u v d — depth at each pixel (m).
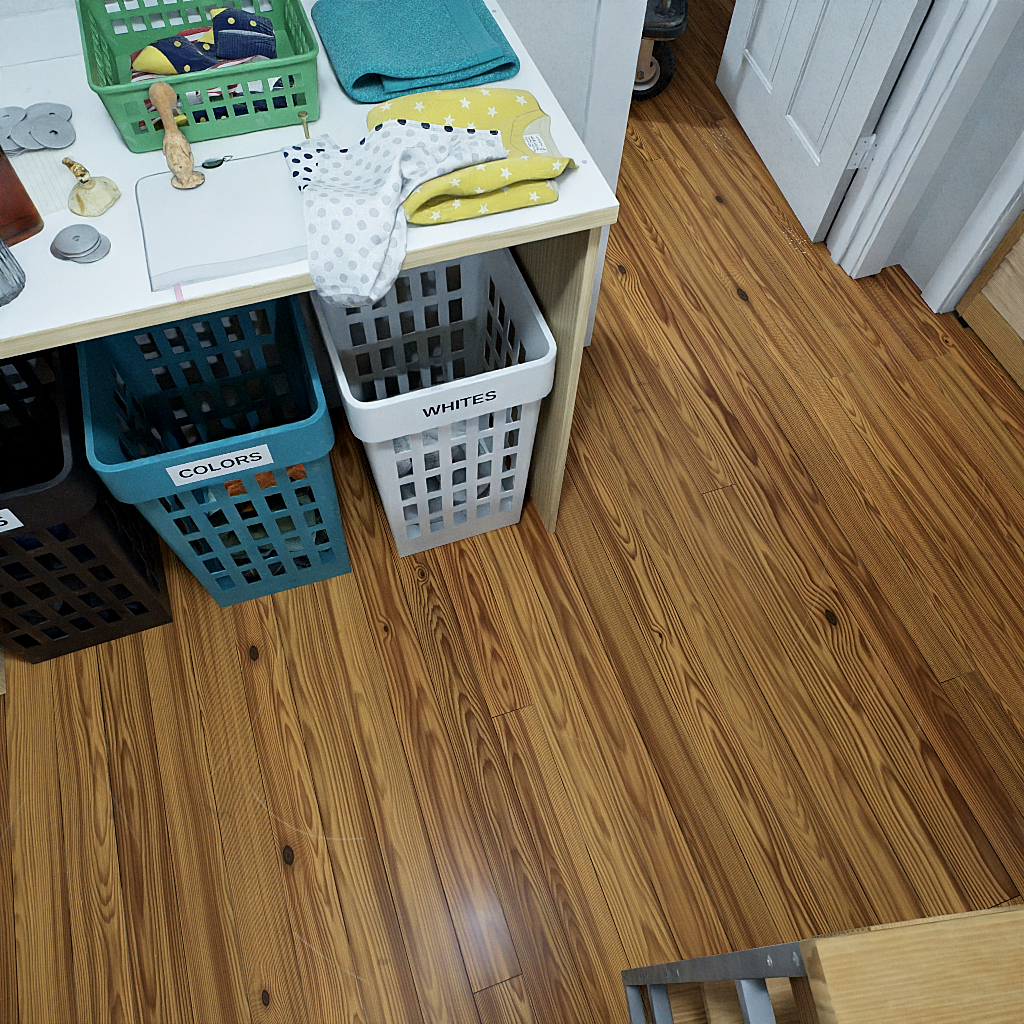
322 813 1.514
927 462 1.950
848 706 1.645
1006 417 2.025
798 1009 0.684
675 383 2.050
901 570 1.803
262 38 1.142
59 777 1.533
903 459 1.953
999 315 2.051
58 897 1.432
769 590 1.769
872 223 2.110
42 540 1.293
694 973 0.914
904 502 1.892
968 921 0.556
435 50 1.135
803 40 2.155
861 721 1.630
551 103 1.135
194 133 1.054
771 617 1.737
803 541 1.832
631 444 1.952
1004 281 2.015
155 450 1.895
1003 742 1.617
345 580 1.753
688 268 2.255
